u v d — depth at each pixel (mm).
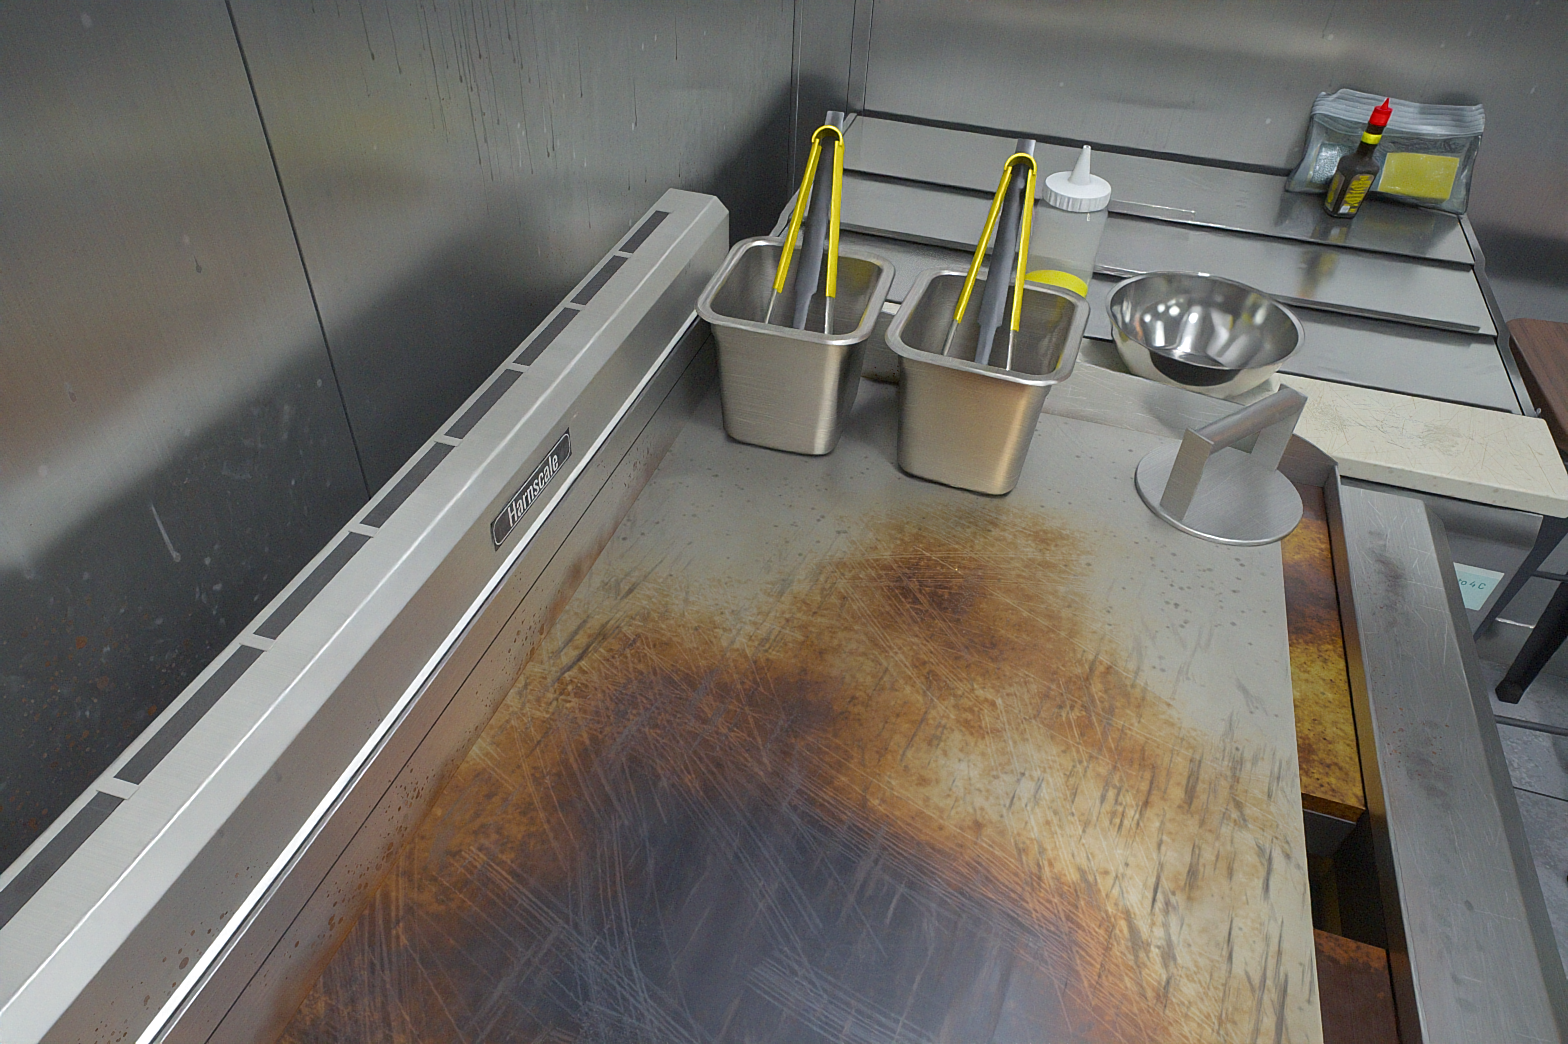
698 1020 621
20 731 579
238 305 658
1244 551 953
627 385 910
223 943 544
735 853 703
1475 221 1576
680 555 918
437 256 851
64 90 522
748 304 1066
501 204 927
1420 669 878
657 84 1194
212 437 662
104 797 520
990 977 647
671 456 1024
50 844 500
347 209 735
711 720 785
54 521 569
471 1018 617
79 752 620
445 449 736
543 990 630
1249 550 954
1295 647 896
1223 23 1512
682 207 1043
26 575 560
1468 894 725
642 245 979
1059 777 759
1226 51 1532
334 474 786
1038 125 1668
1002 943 664
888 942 661
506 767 747
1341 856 803
